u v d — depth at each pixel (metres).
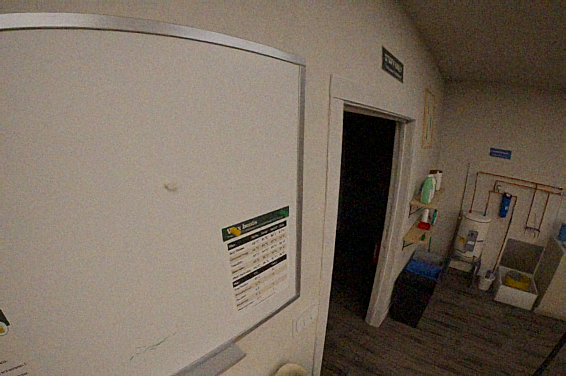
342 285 2.848
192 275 0.444
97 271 0.292
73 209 0.255
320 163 0.745
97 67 0.240
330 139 0.744
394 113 1.180
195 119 0.389
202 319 0.479
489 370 1.406
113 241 0.311
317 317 0.967
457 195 2.911
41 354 0.204
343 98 0.754
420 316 2.007
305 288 0.835
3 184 0.167
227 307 0.534
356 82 0.825
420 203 1.839
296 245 0.701
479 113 2.487
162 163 0.359
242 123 0.471
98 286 0.294
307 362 1.022
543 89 1.849
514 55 1.336
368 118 3.580
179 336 0.433
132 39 0.266
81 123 0.244
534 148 2.094
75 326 0.259
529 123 2.075
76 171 0.251
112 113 0.276
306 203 0.730
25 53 0.154
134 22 0.255
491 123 2.411
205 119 0.404
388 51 1.007
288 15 0.507
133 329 0.348
